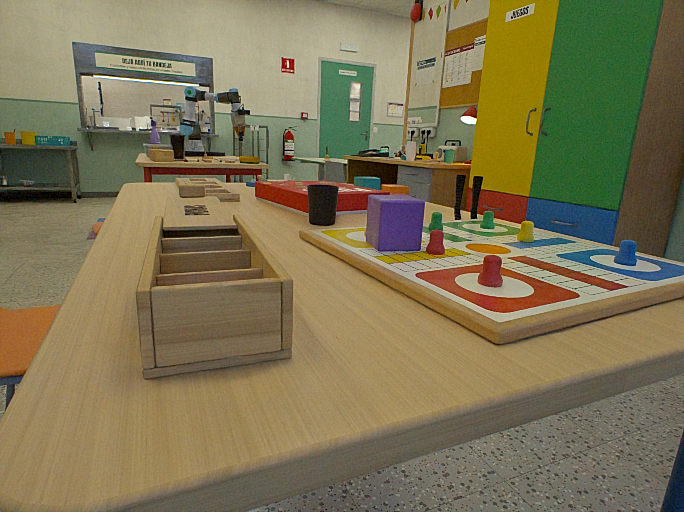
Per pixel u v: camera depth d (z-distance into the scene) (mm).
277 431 194
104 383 226
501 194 2500
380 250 481
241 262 352
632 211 1927
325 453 187
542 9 2164
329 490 1046
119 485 161
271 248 526
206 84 5959
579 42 1993
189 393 220
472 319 307
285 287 247
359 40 6628
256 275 302
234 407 210
